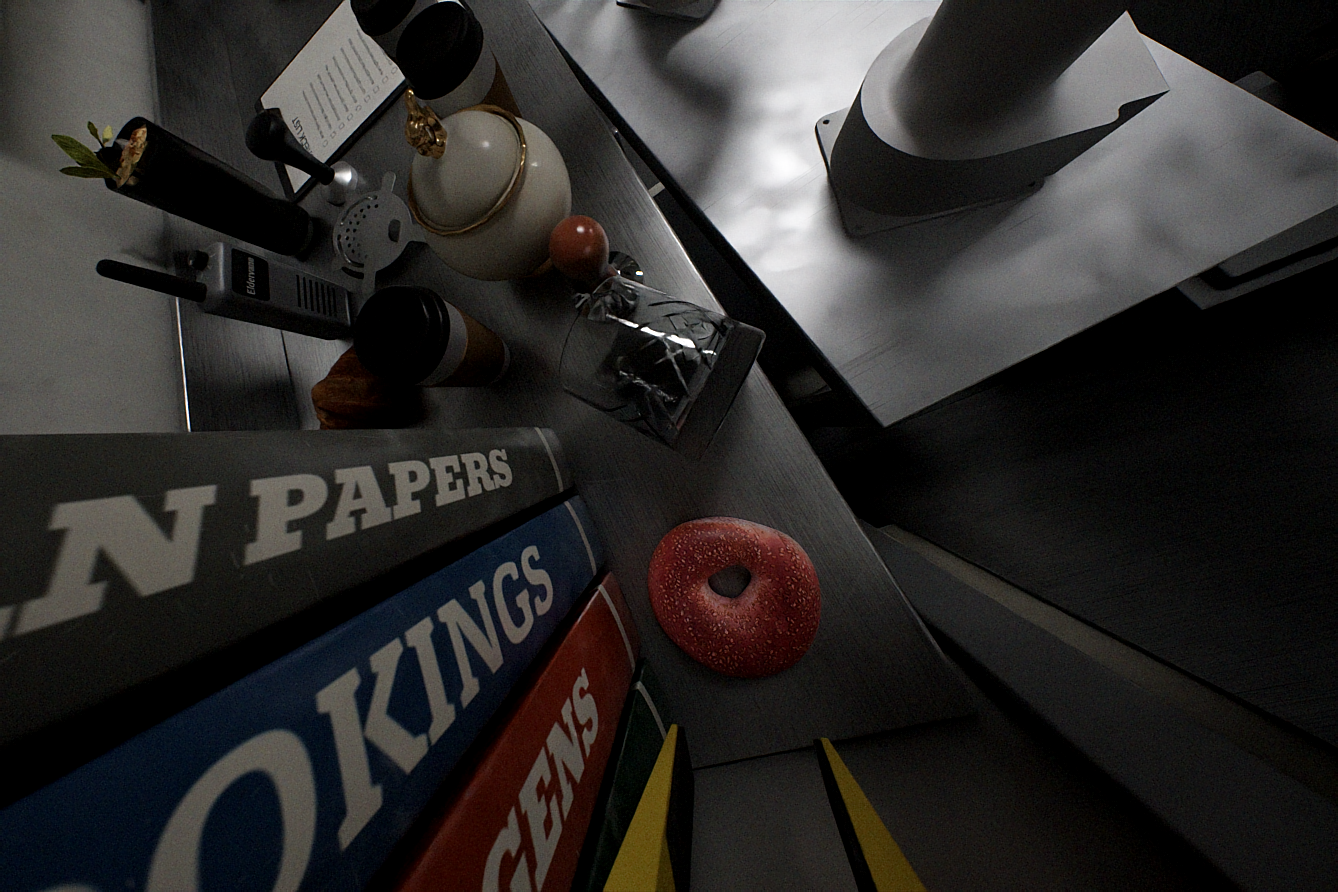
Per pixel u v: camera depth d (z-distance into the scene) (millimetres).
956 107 227
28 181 297
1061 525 290
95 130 291
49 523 60
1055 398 577
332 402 291
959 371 279
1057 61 194
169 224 367
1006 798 148
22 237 278
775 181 348
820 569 207
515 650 135
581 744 141
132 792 55
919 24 258
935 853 141
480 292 324
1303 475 237
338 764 76
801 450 219
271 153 342
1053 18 174
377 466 121
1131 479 307
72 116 348
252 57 544
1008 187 270
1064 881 122
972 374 276
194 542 73
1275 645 159
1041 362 836
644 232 277
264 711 71
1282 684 146
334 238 366
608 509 255
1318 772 123
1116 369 584
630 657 209
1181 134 255
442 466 148
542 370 290
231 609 74
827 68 347
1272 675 150
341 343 380
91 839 50
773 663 189
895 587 194
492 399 303
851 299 311
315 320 337
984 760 163
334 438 114
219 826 60
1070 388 592
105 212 334
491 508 164
